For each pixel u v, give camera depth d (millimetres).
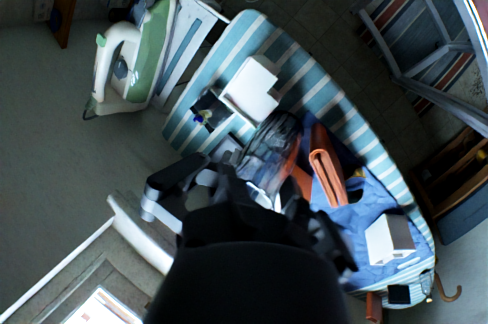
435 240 638
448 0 465
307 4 908
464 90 589
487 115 185
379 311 330
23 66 360
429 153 836
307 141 325
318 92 289
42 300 188
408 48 725
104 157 399
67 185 306
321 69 278
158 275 385
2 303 95
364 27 813
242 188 109
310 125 312
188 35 361
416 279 298
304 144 330
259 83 250
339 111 284
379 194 292
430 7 492
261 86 250
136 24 297
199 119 311
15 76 330
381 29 769
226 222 87
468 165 540
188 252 59
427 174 793
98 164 379
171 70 411
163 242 325
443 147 768
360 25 822
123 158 430
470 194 416
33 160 281
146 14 296
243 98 268
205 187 525
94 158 381
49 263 198
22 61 364
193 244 69
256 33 295
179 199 97
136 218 326
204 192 512
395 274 330
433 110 753
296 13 957
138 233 325
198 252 56
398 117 891
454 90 633
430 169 820
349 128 285
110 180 376
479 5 94
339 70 977
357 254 362
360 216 326
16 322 115
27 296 153
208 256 52
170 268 59
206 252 54
